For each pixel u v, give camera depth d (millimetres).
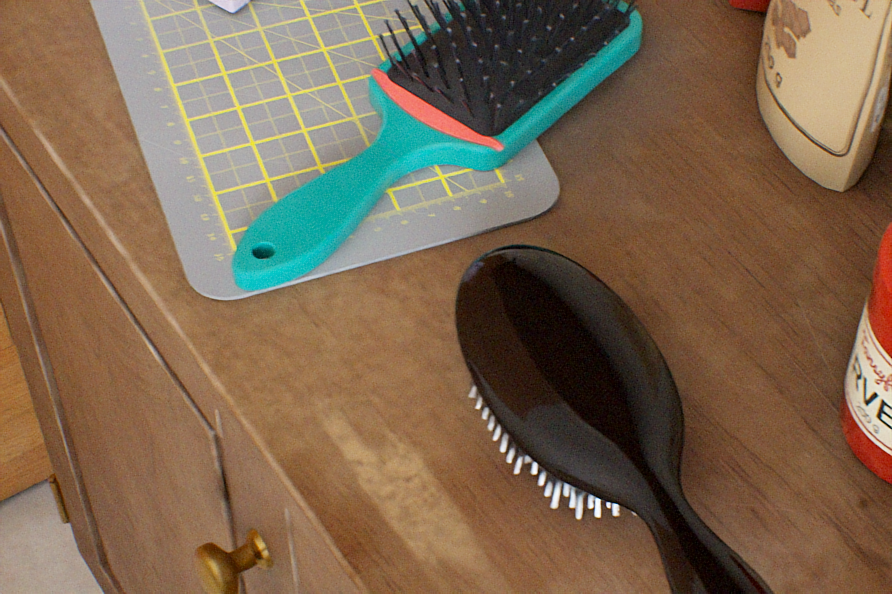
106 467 1213
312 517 712
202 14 900
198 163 833
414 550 701
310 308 780
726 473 724
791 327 772
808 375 755
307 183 809
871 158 824
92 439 1213
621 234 807
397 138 826
